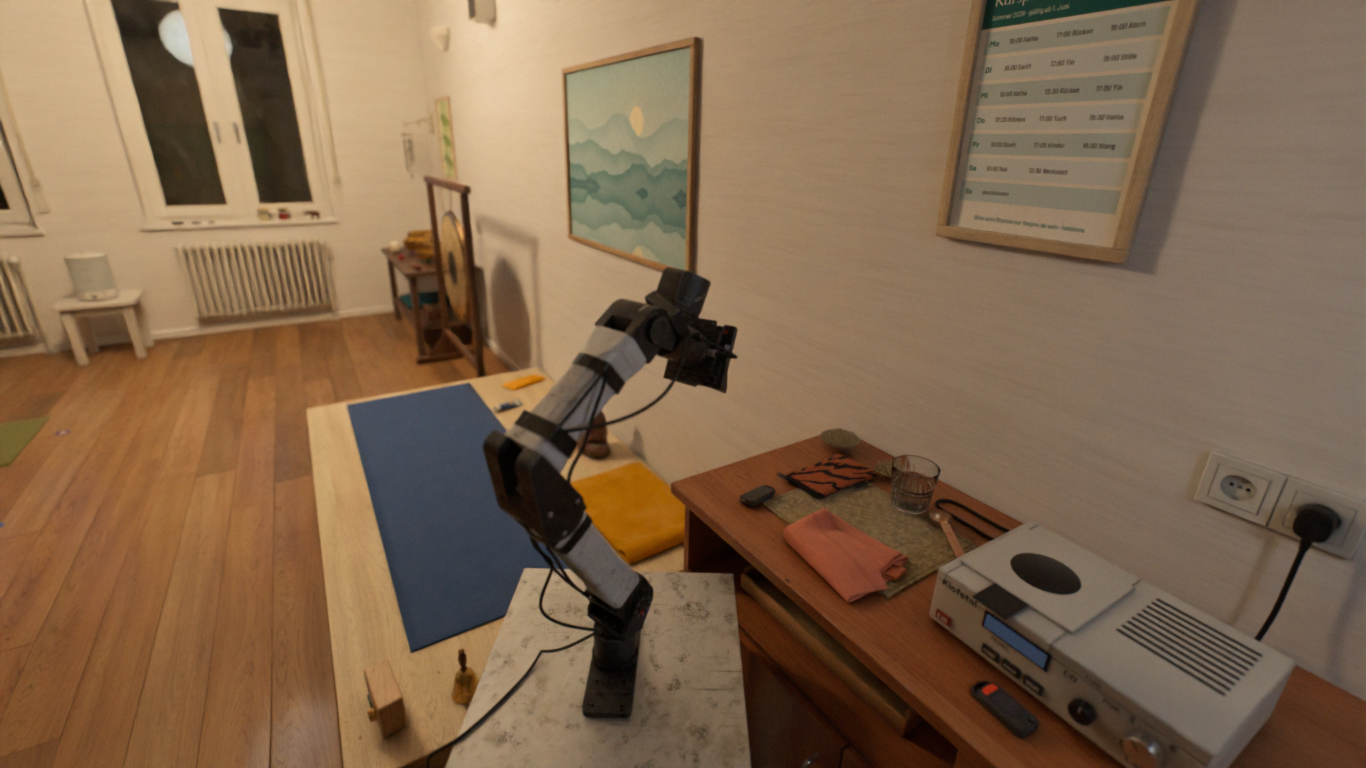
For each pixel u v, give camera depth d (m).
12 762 1.452
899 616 0.909
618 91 2.213
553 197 2.950
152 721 1.571
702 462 2.165
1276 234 0.797
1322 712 0.769
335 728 1.561
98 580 2.062
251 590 2.028
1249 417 0.852
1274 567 0.858
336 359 4.180
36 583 2.042
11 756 1.467
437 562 1.884
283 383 3.748
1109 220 0.949
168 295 4.488
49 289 4.131
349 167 4.878
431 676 1.486
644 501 2.224
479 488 2.295
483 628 1.638
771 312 1.704
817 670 1.078
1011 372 1.137
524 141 3.168
